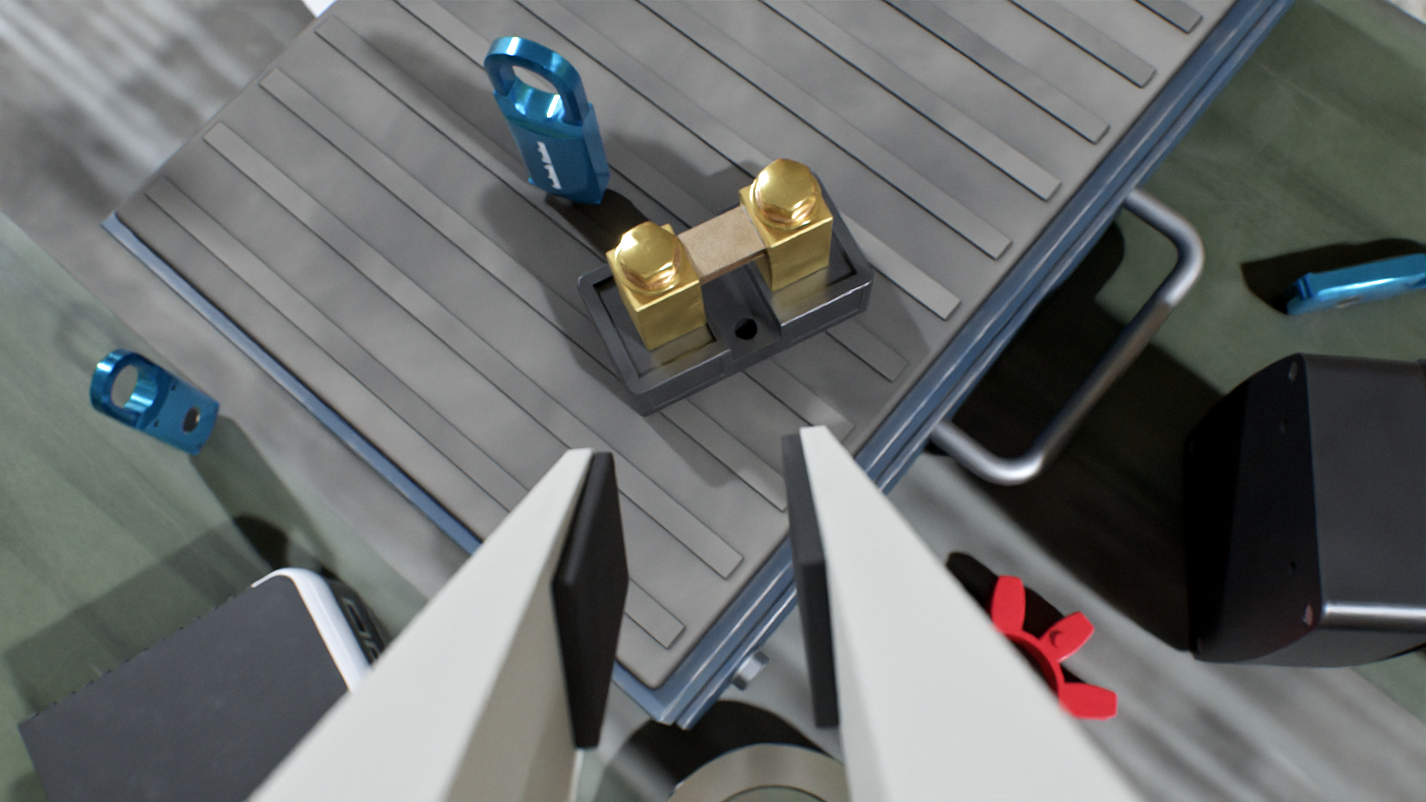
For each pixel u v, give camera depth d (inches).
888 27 14.77
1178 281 17.82
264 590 16.56
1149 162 18.16
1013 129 14.31
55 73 21.17
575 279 13.99
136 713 16.16
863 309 13.59
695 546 13.00
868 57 14.61
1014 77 14.45
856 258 12.95
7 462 19.19
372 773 2.40
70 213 20.38
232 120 14.77
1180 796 17.05
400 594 18.34
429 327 13.84
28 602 18.54
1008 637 17.40
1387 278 18.15
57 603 18.51
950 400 17.23
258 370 19.44
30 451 19.23
